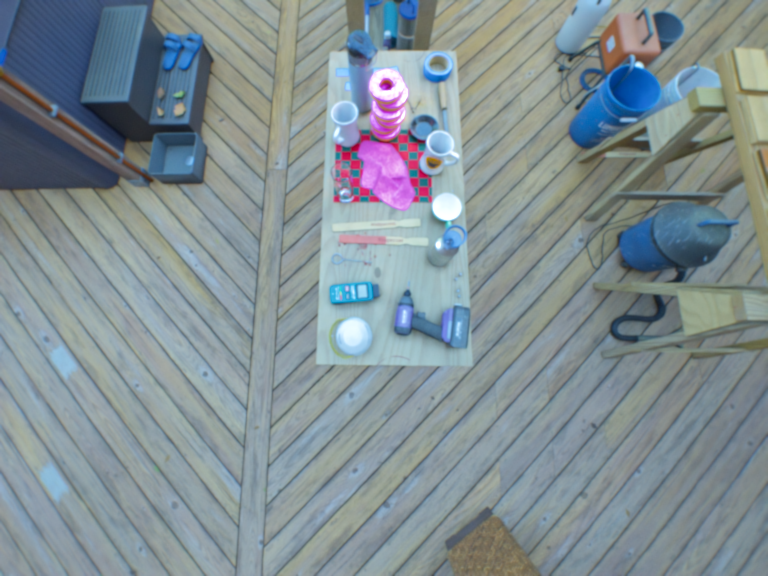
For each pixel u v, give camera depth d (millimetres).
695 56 2019
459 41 2074
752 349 1389
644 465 1565
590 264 1769
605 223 1813
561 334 1698
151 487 1597
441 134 926
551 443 1596
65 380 1708
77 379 1708
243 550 1533
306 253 1817
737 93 1070
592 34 2066
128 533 1557
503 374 1667
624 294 1732
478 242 1807
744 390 1621
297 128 1974
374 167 1020
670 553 1487
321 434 1630
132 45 1677
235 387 1683
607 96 1585
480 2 2134
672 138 1255
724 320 1052
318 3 2161
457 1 2139
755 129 1017
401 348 923
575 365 1667
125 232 1867
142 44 1738
